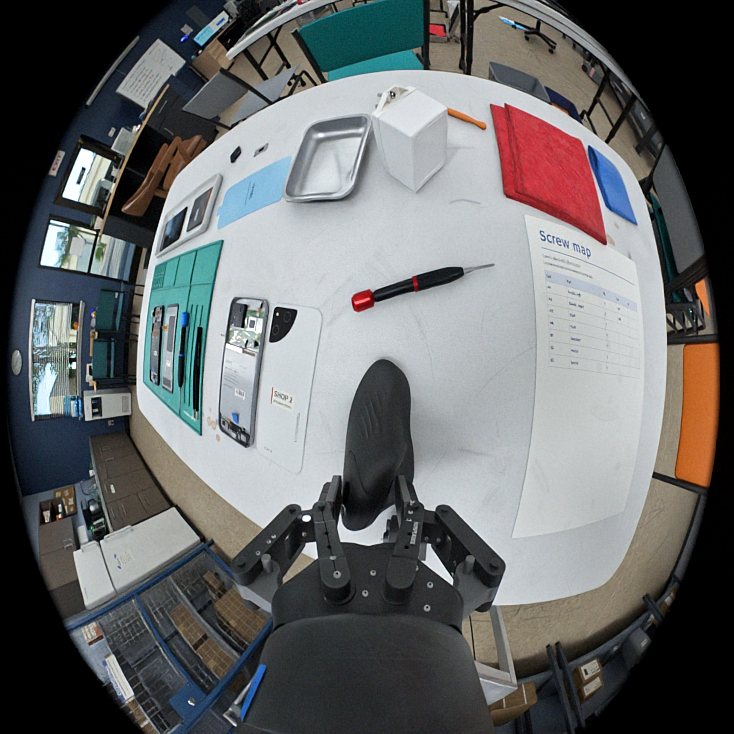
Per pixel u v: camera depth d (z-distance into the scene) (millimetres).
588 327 135
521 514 160
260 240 238
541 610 676
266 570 80
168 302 314
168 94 556
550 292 149
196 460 291
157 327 324
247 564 75
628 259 100
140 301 1871
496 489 170
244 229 248
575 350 142
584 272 132
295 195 216
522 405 162
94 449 1236
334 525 102
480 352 173
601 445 129
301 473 226
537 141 126
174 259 312
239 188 254
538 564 151
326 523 103
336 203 208
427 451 188
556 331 149
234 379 244
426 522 116
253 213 243
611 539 111
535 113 125
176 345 300
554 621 625
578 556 131
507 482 166
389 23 194
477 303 173
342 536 215
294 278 223
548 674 398
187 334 286
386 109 119
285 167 228
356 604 65
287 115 230
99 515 846
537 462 156
